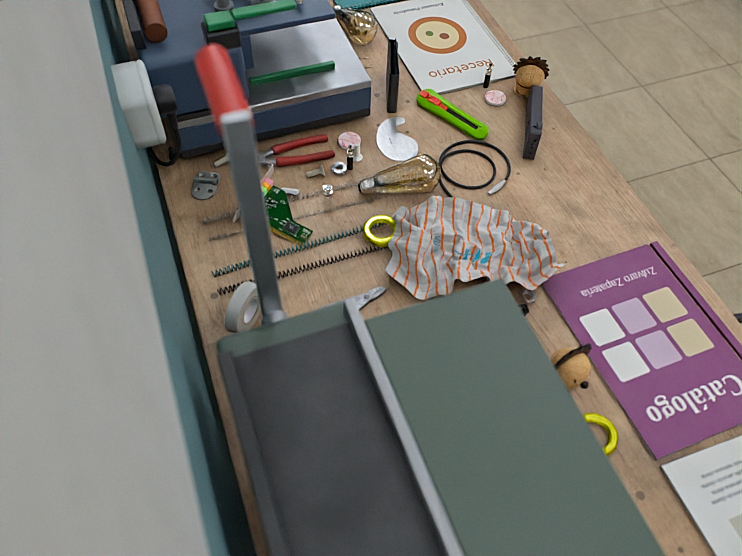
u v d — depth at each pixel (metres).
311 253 0.977
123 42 1.418
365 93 1.094
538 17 2.893
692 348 0.895
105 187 0.451
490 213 0.996
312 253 0.977
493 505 0.543
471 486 0.552
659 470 0.799
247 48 0.988
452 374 0.612
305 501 0.555
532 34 2.818
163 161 1.078
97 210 0.387
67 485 0.187
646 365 0.877
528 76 1.148
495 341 0.634
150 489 0.303
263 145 1.106
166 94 0.851
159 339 0.505
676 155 2.409
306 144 1.102
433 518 0.537
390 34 1.288
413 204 1.039
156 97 0.848
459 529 0.531
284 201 1.016
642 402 0.846
